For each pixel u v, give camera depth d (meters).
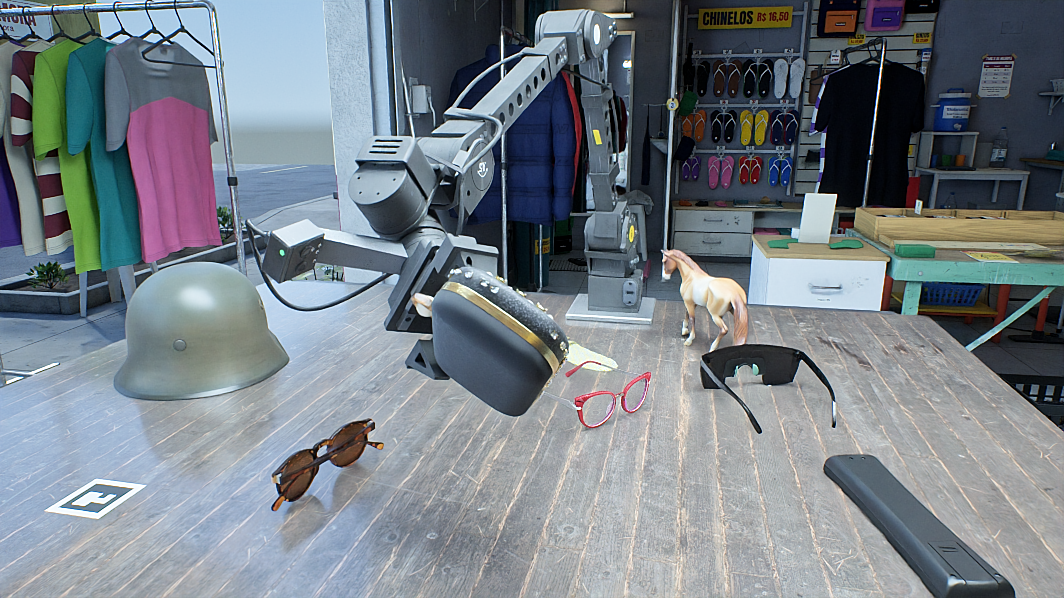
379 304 1.401
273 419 0.874
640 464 0.758
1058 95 5.044
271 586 0.564
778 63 5.289
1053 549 0.608
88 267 2.310
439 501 0.687
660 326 1.249
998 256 2.159
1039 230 2.345
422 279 0.586
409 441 0.813
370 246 0.612
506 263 3.064
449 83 3.296
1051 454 0.777
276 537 0.630
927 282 3.830
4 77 2.240
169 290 0.939
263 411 0.897
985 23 5.086
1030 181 5.305
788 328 1.235
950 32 5.141
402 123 2.447
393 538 0.627
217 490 0.709
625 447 0.797
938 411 0.890
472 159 0.656
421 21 2.871
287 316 1.320
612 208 1.225
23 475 0.740
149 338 0.934
